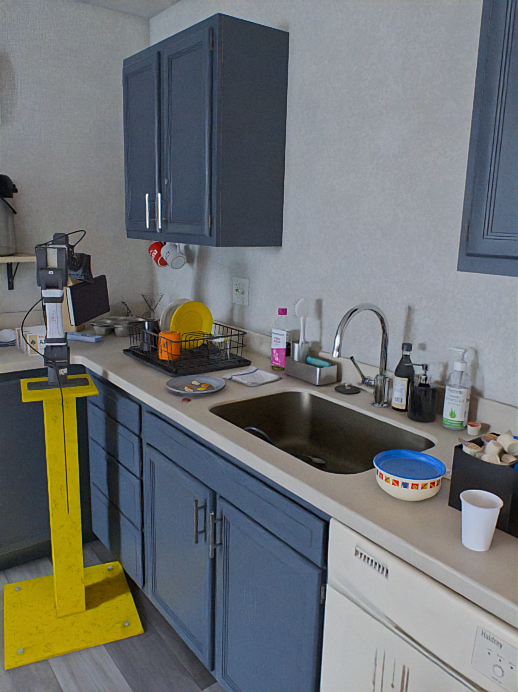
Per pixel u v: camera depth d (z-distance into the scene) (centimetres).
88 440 239.1
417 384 160.1
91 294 228.1
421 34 158.9
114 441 210.0
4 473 219.4
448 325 162.1
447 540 100.3
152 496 188.7
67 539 201.7
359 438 171.8
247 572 146.8
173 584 184.2
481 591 87.6
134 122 238.0
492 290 150.0
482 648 86.5
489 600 86.6
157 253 258.1
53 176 268.9
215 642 167.6
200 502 163.3
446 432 152.6
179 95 206.6
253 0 216.1
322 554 121.1
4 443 217.2
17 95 253.0
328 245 197.8
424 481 110.1
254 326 238.3
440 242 161.3
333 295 198.4
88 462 241.2
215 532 159.9
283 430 191.5
